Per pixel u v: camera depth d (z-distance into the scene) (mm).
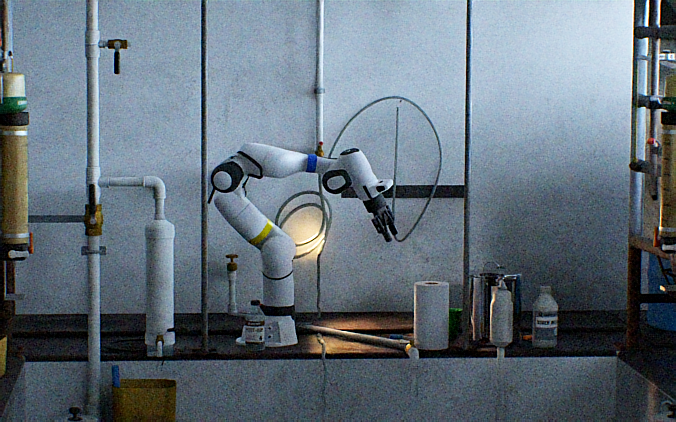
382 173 7445
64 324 7114
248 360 6612
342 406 6657
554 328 6762
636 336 6753
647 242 6498
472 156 7470
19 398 6306
